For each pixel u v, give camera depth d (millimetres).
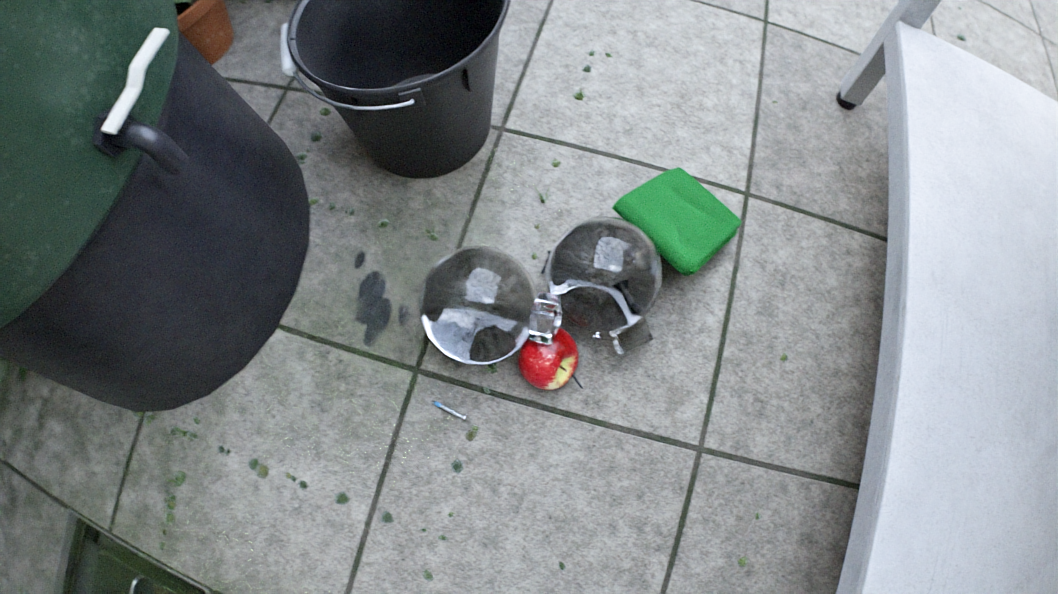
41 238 367
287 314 789
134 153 432
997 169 601
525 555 695
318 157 864
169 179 512
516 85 900
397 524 706
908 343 535
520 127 875
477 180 848
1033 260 564
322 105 894
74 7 304
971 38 968
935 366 527
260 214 685
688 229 738
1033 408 510
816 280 801
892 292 586
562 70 909
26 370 751
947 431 507
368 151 817
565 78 904
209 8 808
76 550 702
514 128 875
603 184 845
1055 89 941
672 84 901
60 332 482
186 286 587
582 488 720
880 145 873
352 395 755
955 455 499
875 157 866
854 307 788
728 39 934
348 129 878
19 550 670
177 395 714
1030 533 468
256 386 758
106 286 487
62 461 719
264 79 915
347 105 606
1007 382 520
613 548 697
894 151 645
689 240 727
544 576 687
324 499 714
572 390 757
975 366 526
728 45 930
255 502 711
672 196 770
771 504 709
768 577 680
